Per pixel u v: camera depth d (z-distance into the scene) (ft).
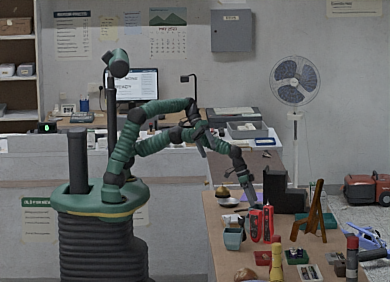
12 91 29.867
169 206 23.592
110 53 17.911
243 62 30.023
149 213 23.606
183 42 29.823
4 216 23.474
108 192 17.627
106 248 18.163
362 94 30.368
